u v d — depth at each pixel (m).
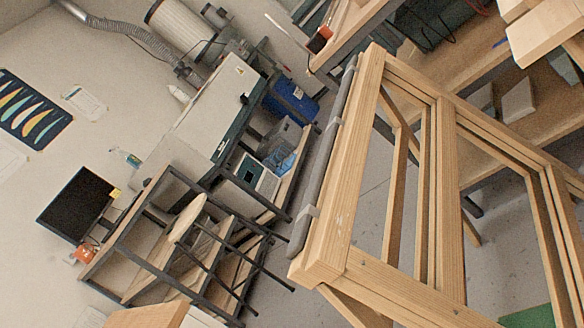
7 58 3.043
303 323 1.988
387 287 0.619
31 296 2.416
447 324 0.636
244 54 3.696
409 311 0.640
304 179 3.256
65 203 2.624
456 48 1.368
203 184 2.891
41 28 3.349
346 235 0.647
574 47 0.444
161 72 3.922
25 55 3.146
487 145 1.157
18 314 2.334
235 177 2.796
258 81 3.428
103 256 2.321
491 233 1.409
